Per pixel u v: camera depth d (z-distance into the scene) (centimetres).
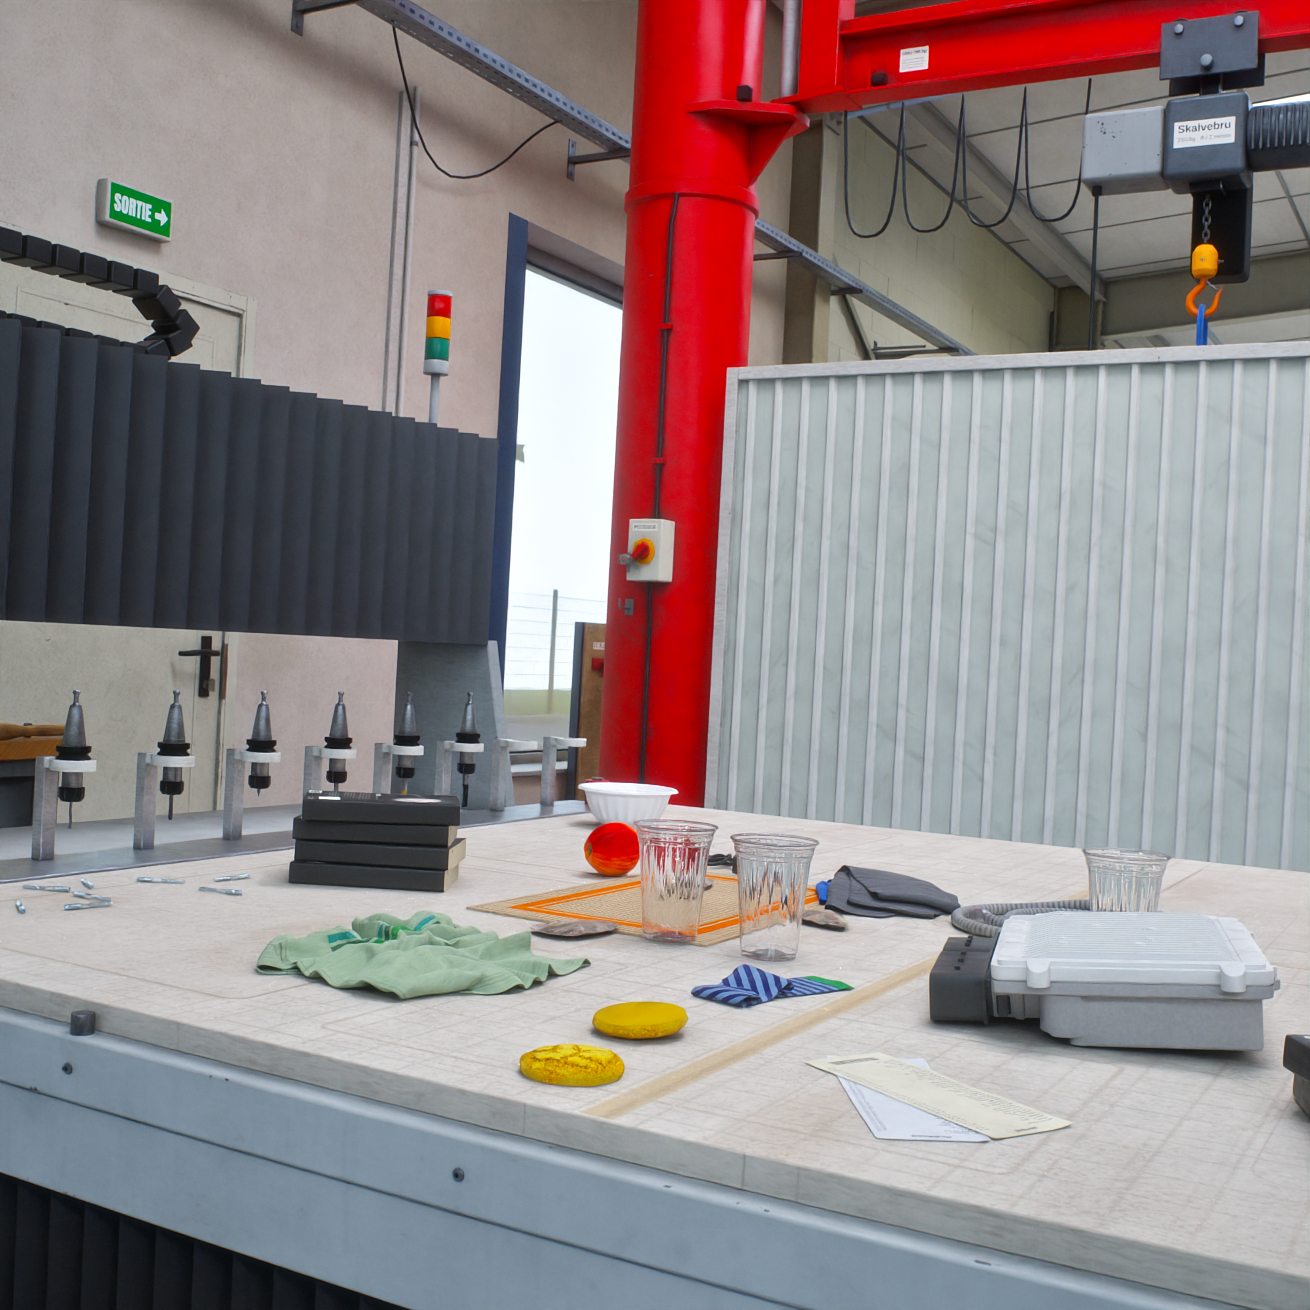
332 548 305.2
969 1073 121.2
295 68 486.7
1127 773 418.2
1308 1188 96.8
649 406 489.5
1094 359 424.1
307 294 496.5
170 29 441.6
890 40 474.2
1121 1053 129.9
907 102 789.4
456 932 157.2
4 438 238.9
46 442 245.6
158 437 265.5
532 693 659.5
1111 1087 119.0
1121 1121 109.9
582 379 682.8
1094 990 129.6
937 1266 90.0
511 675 645.3
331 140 502.8
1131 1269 86.9
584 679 636.2
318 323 501.6
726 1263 96.8
